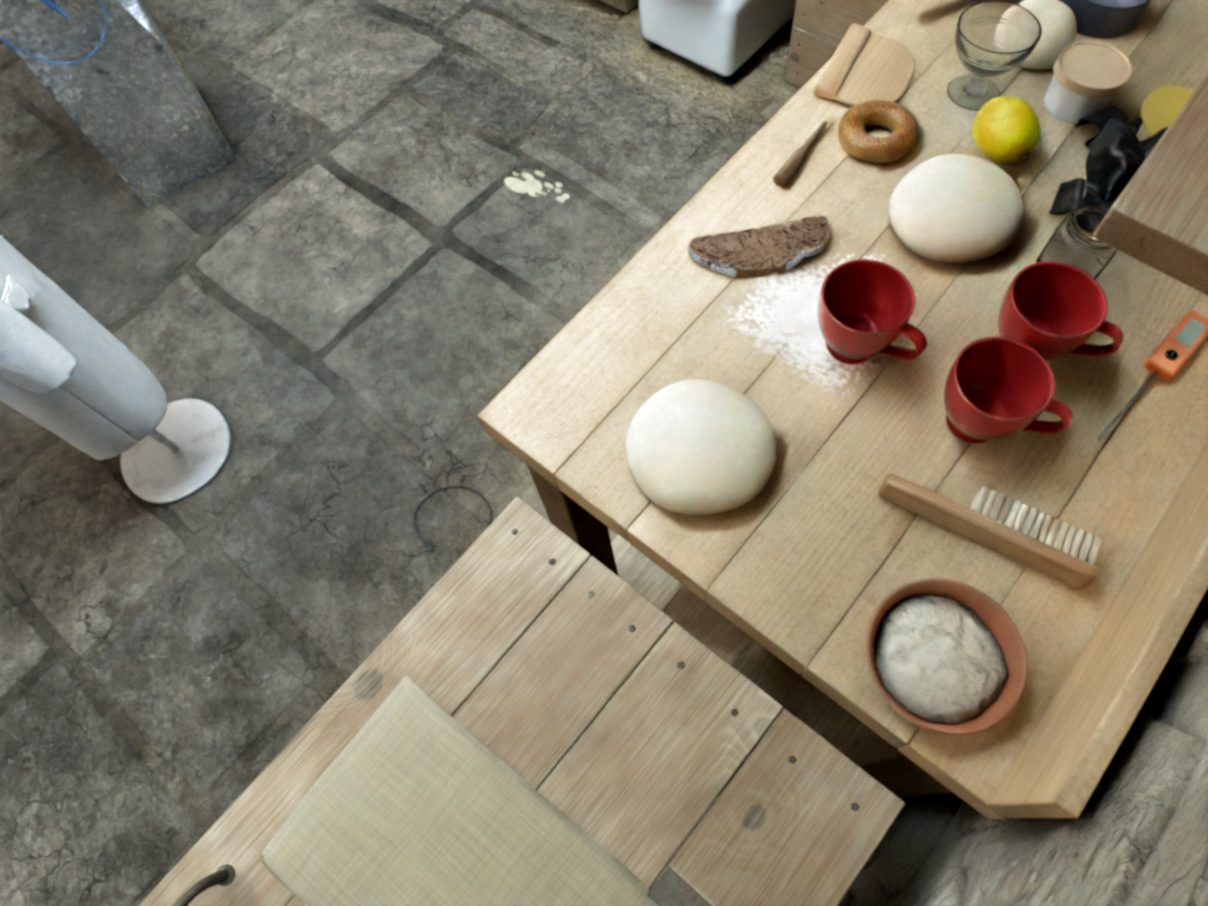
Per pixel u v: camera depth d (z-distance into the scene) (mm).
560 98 2383
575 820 780
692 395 840
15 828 1622
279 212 2288
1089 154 959
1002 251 951
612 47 2457
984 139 976
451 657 860
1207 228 408
